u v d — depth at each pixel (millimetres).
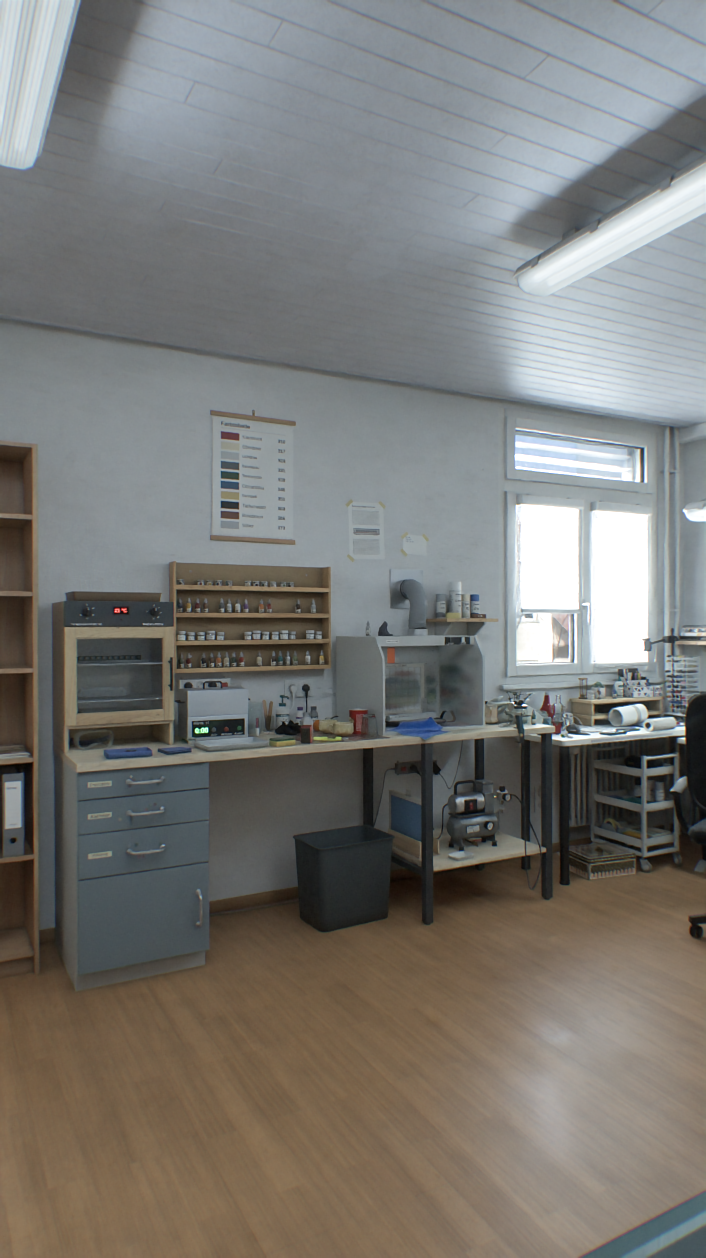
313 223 2582
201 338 3606
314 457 4120
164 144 2156
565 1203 1910
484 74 1887
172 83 1914
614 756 5035
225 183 2347
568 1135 2164
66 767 3191
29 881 3318
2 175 2305
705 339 3641
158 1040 2669
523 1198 1927
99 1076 2456
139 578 3704
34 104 1785
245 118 2047
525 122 2068
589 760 4856
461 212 2516
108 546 3639
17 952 3171
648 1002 2926
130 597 3385
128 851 3052
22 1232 1824
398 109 2014
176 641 3705
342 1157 2078
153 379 3734
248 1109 2286
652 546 5240
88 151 2187
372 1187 1966
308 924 3704
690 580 5360
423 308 3274
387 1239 1799
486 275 2969
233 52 1812
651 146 2173
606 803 4713
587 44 1790
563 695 4905
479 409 4608
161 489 3752
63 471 3548
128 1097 2346
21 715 3446
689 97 1971
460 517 4547
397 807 4066
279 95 1959
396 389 4349
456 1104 2306
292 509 4058
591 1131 2181
